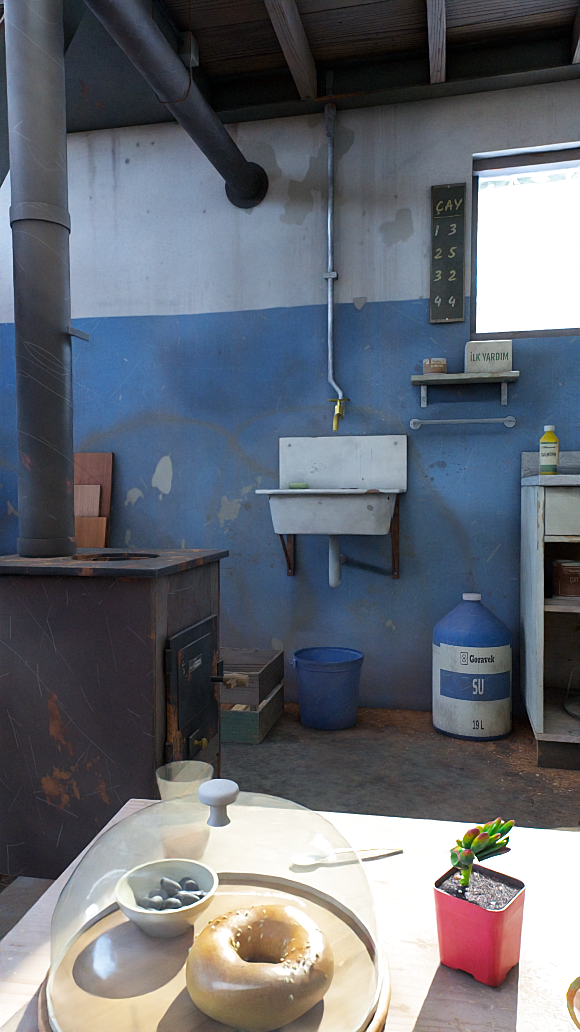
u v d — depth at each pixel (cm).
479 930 54.8
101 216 296.6
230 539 289.7
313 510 247.5
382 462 274.0
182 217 289.1
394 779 211.0
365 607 278.8
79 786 125.7
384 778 211.7
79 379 301.4
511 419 257.8
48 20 138.3
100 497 297.0
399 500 274.5
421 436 271.8
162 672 126.0
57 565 126.2
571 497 210.1
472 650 241.1
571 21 245.6
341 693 252.2
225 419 288.3
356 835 78.1
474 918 55.0
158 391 294.0
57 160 140.0
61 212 140.5
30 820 128.0
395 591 276.1
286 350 281.9
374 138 271.8
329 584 281.5
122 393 297.5
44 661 126.4
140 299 294.3
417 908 64.8
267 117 278.4
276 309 282.2
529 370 262.7
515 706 268.0
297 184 278.6
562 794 201.4
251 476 286.8
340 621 281.1
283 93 273.2
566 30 248.2
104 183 295.8
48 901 66.2
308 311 279.5
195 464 291.7
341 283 276.3
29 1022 51.7
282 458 282.4
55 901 66.2
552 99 258.1
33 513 140.1
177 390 292.2
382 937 60.7
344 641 281.1
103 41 238.7
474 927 55.1
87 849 75.5
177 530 294.4
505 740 243.7
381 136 271.2
